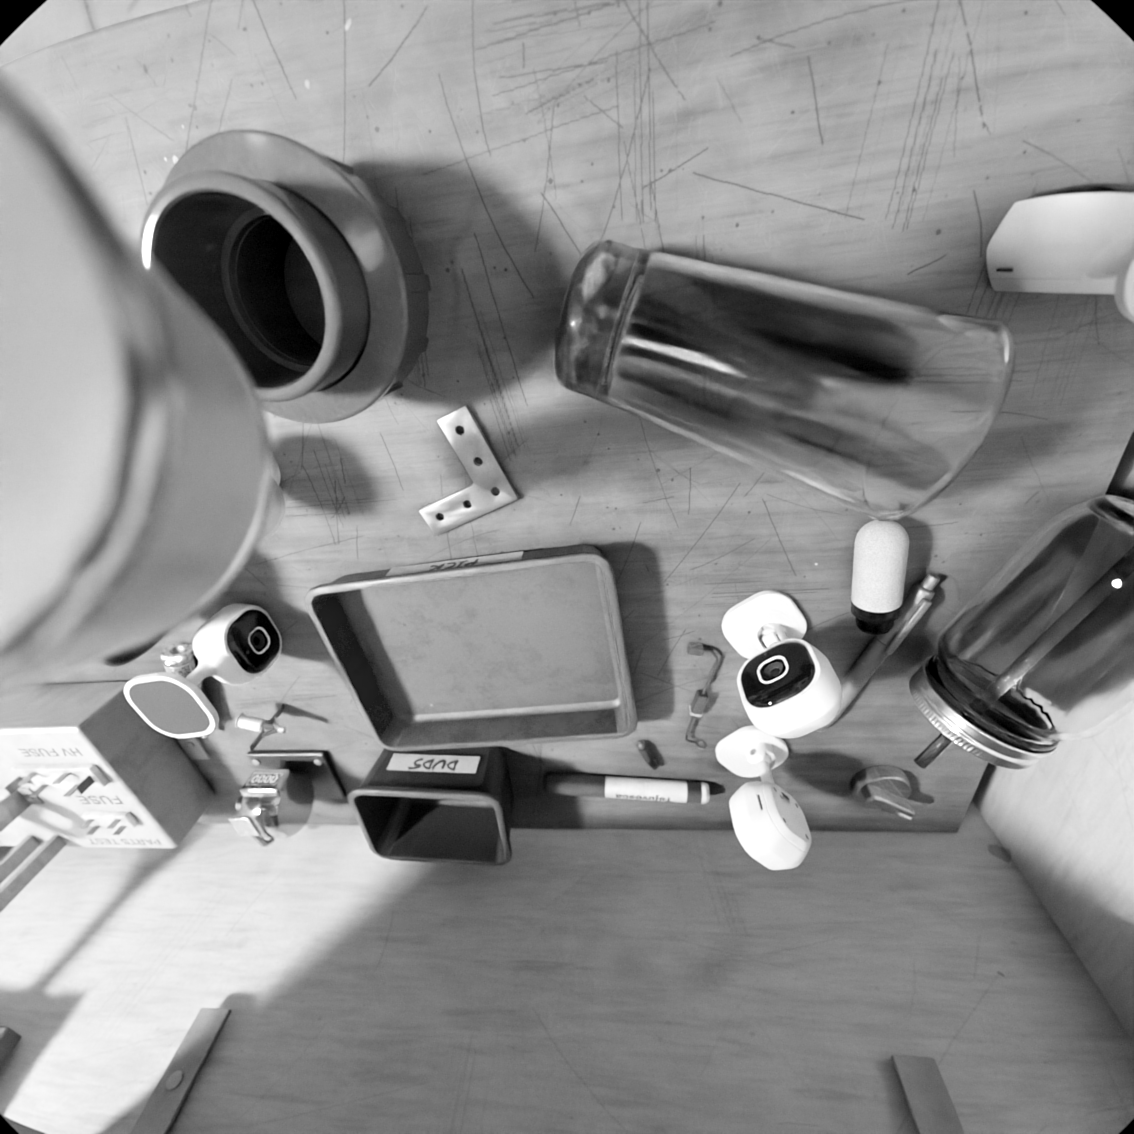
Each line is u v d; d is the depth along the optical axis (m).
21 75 0.230
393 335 0.217
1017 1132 0.289
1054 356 0.251
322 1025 0.372
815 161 0.222
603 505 0.311
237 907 0.454
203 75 0.226
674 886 0.427
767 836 0.324
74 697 0.414
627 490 0.305
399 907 0.438
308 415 0.238
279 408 0.238
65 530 0.054
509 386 0.281
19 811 0.425
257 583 0.365
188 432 0.066
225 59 0.222
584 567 0.329
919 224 0.229
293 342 0.259
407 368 0.246
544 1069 0.337
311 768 0.456
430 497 0.319
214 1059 0.362
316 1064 0.353
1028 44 0.199
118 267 0.054
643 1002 0.361
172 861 0.502
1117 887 0.323
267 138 0.187
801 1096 0.313
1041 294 0.239
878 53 0.204
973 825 0.442
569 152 0.227
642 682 0.379
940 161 0.218
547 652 0.367
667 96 0.215
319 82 0.223
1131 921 0.315
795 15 0.201
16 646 0.053
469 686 0.391
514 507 0.317
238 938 0.431
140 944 0.437
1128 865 0.315
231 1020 0.381
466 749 0.422
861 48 0.204
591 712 0.385
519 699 0.393
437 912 0.431
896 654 0.346
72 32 0.904
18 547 0.052
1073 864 0.356
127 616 0.071
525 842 0.477
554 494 0.310
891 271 0.239
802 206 0.230
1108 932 0.331
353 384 0.228
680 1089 0.321
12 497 0.051
